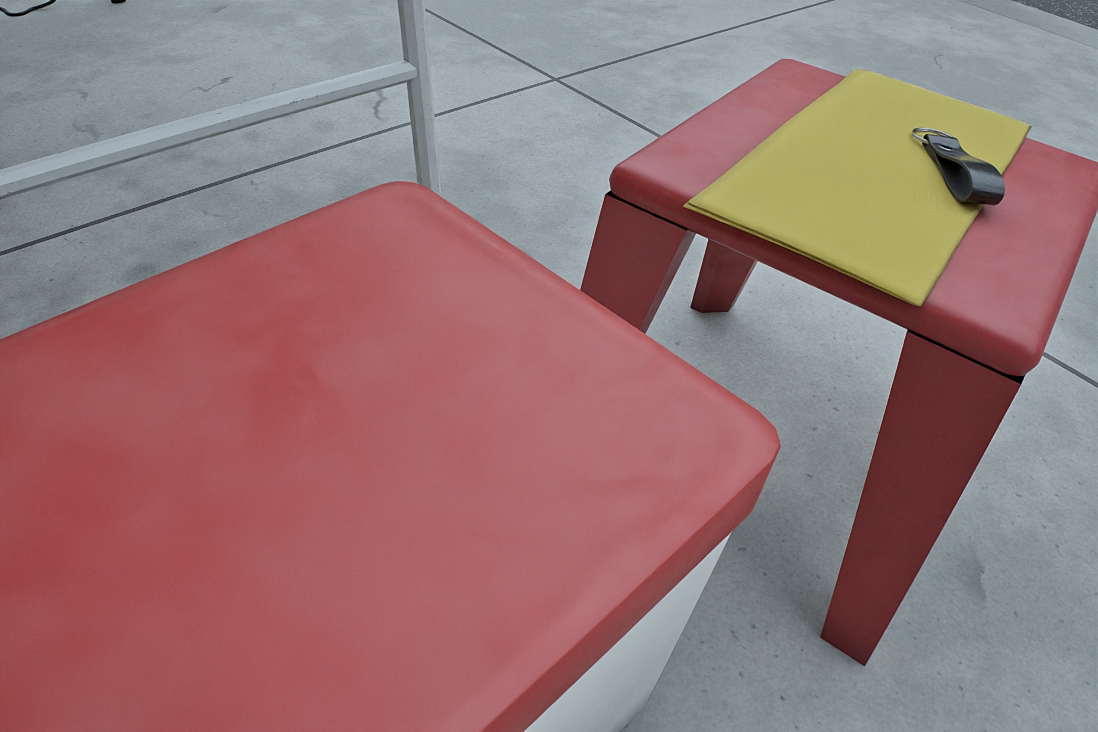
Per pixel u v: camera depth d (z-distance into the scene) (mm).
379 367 334
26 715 218
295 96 576
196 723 220
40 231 842
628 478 296
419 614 250
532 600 256
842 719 492
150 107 1074
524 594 257
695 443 311
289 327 350
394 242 403
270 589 253
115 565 256
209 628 242
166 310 354
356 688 231
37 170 484
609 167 1009
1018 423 701
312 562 262
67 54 1200
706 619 541
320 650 239
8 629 237
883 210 428
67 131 1013
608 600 256
